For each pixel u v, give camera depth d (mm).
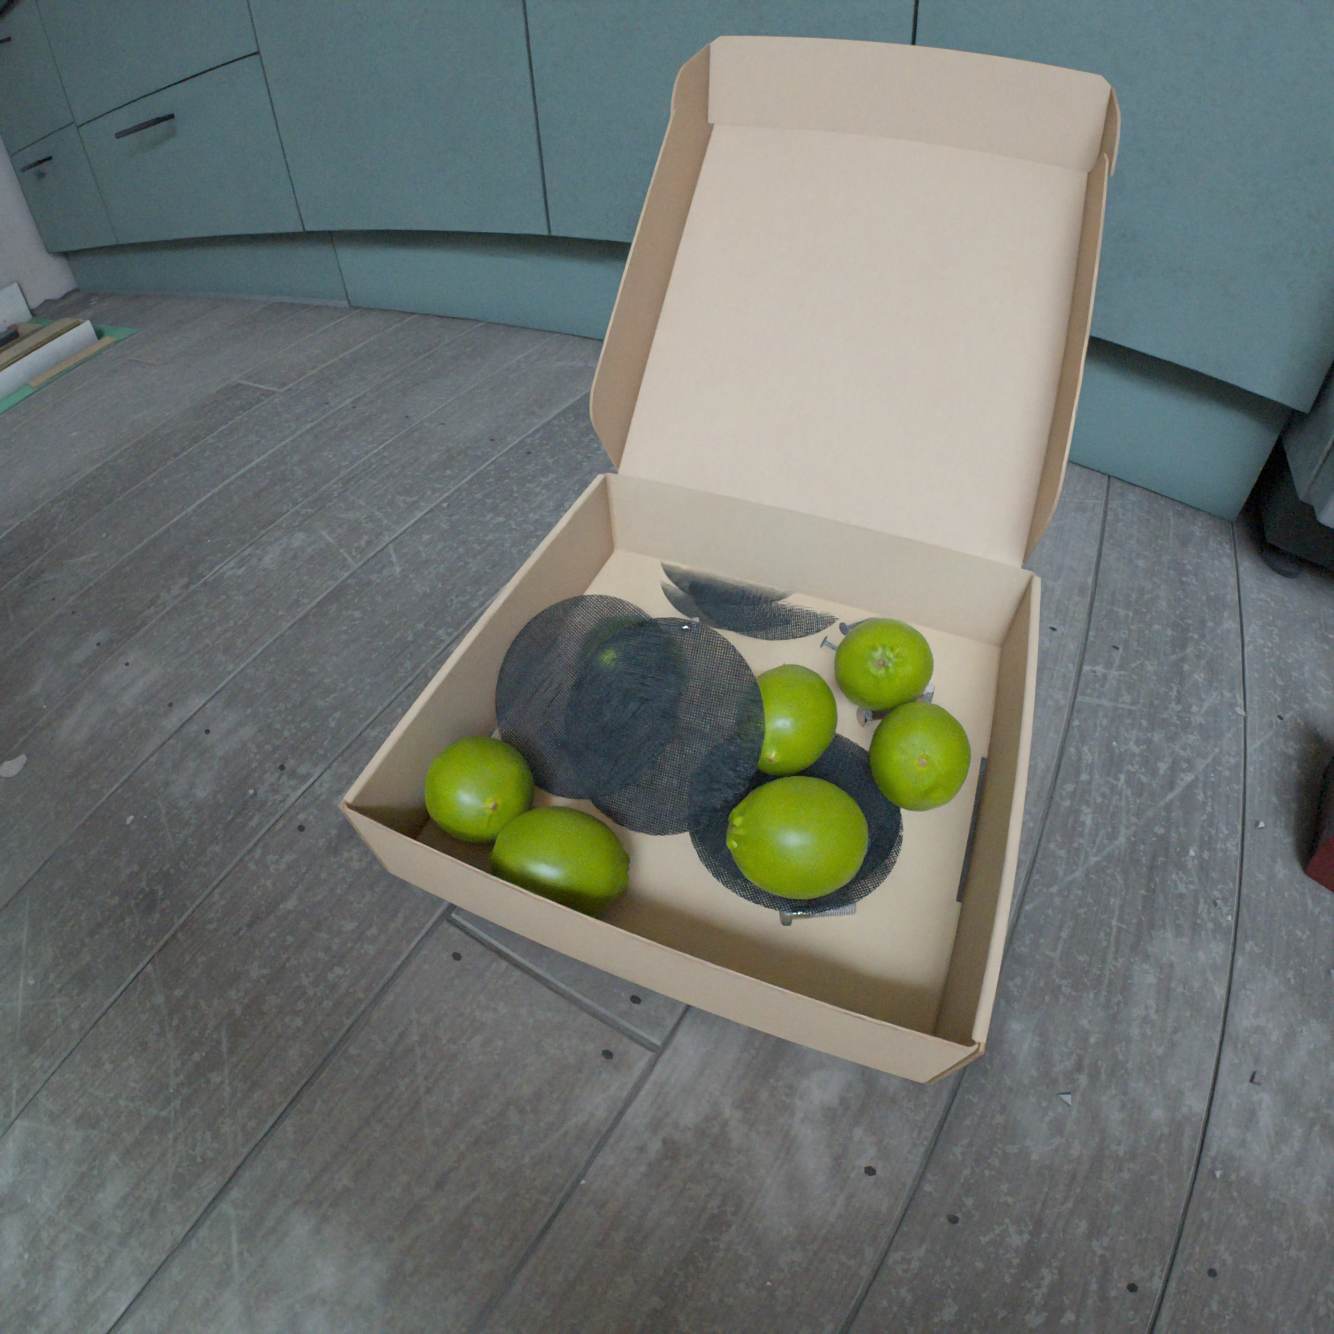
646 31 529
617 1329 240
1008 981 337
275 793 436
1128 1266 233
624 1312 245
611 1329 240
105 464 780
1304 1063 278
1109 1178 262
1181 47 338
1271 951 325
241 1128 295
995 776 386
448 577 572
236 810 427
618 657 425
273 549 616
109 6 754
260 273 1129
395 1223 270
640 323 480
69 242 1343
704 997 321
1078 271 403
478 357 870
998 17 393
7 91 1042
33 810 426
